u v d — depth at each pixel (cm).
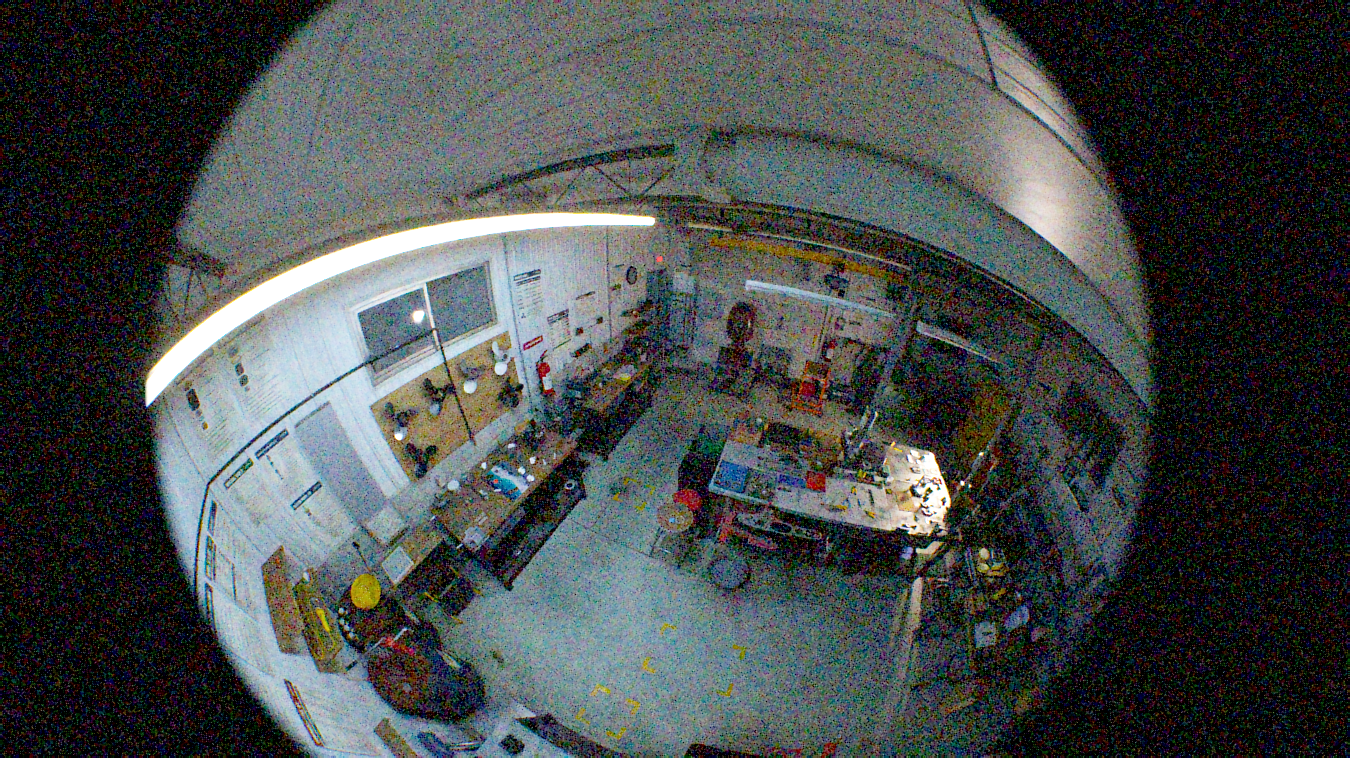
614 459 389.7
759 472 251.9
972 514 151.1
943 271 198.5
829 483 233.9
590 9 18.2
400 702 51.9
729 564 255.3
